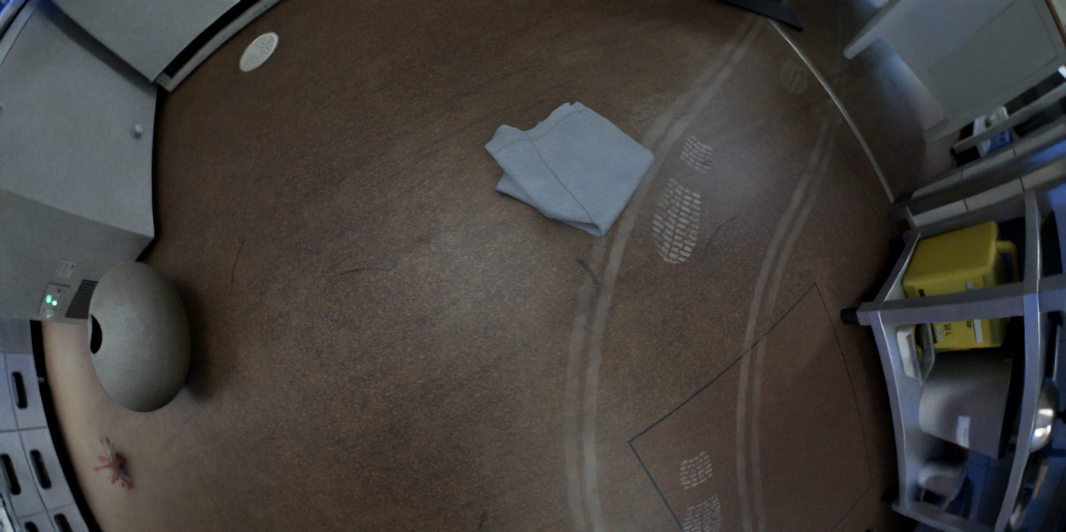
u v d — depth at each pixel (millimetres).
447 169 631
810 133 669
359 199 620
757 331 581
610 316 586
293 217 612
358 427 542
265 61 695
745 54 707
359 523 501
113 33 331
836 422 538
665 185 631
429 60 680
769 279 600
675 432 547
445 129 647
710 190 631
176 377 432
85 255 372
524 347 576
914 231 520
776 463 527
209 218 611
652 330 582
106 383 296
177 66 717
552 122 628
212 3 550
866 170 659
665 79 678
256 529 474
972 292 228
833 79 715
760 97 681
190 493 473
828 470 514
